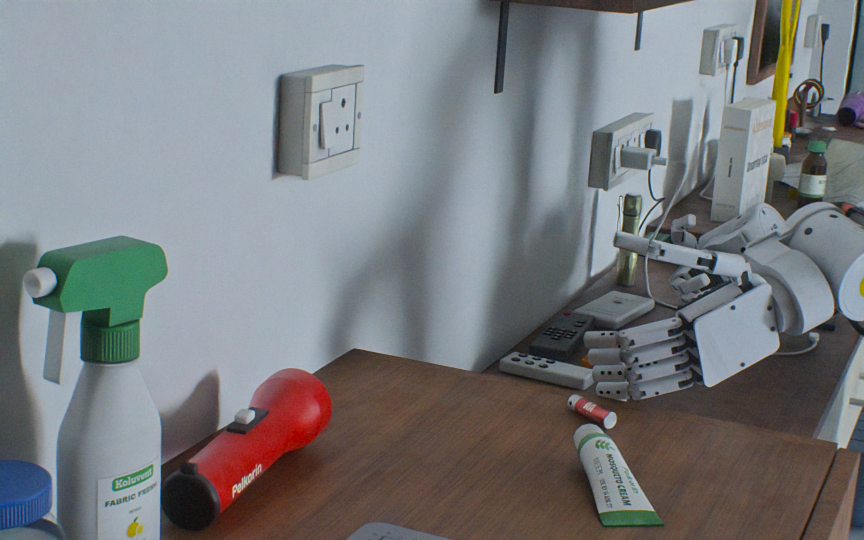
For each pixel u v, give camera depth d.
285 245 1.201
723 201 2.448
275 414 1.058
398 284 1.443
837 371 1.771
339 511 1.012
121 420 0.859
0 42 0.829
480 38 1.548
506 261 1.751
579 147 1.967
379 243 1.383
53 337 0.830
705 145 2.765
